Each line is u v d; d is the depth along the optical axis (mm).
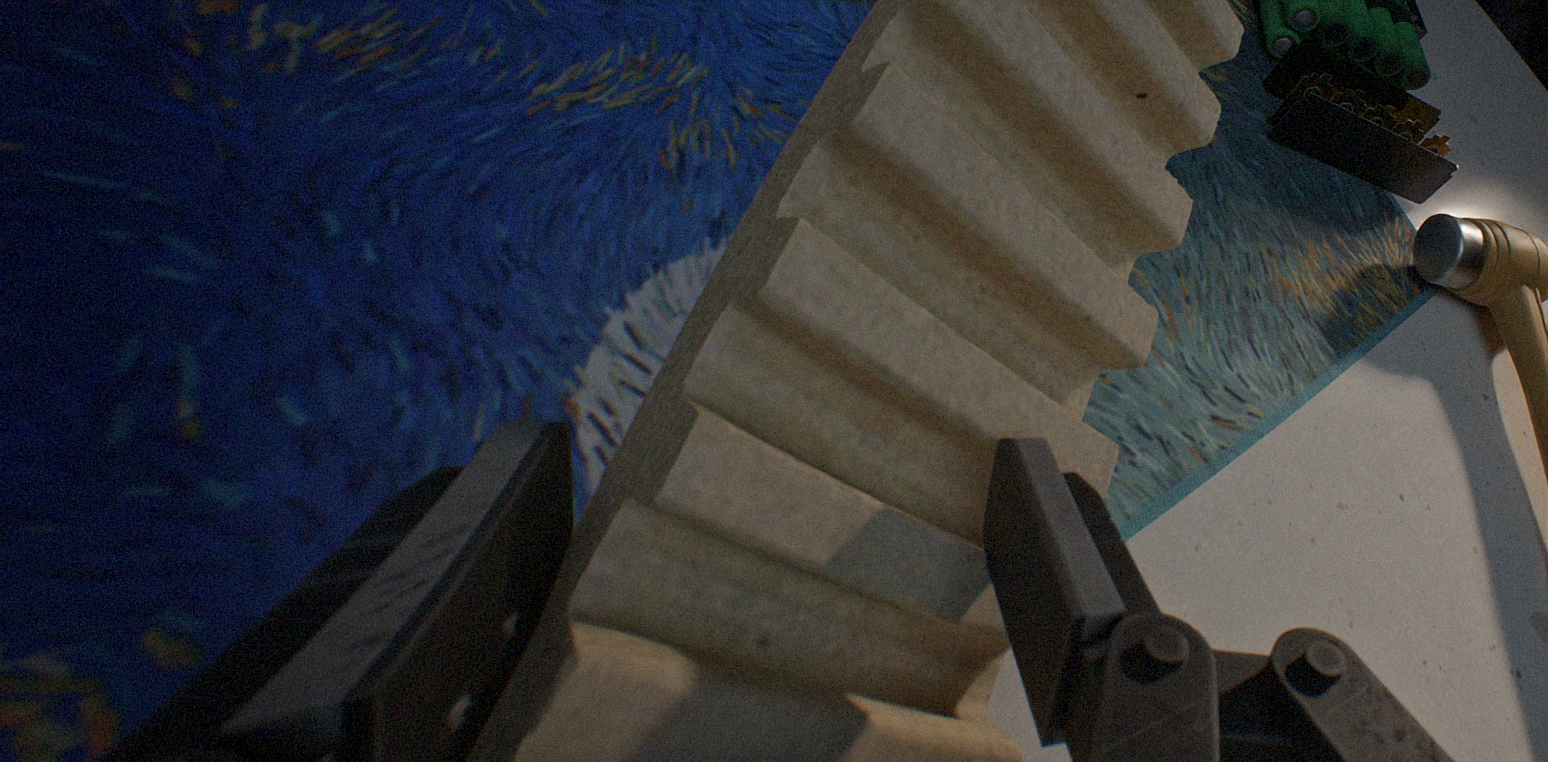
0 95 143
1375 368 300
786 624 94
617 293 176
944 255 124
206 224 143
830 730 85
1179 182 303
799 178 104
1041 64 130
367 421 137
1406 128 355
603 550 77
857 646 102
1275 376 270
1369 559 246
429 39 184
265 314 139
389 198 159
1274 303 291
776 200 104
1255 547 229
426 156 168
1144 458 227
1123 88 163
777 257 89
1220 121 338
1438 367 320
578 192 184
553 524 78
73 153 142
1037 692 83
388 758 51
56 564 115
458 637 58
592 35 210
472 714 62
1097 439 131
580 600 74
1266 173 334
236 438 129
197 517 122
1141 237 158
